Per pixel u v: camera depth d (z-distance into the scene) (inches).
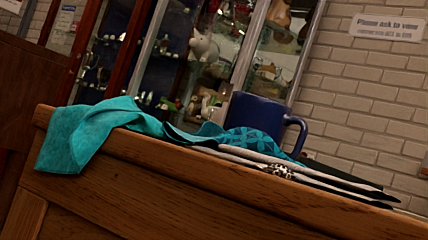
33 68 85.38
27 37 236.25
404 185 126.47
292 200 22.62
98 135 30.06
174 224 26.37
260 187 23.68
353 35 143.11
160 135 31.01
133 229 27.87
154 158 27.78
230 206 24.70
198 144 32.20
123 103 32.30
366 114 136.20
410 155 127.24
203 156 25.99
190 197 26.17
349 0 146.50
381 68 136.71
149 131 30.73
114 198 29.20
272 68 145.64
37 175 33.63
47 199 32.54
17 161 86.32
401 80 132.78
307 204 22.18
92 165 30.86
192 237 25.55
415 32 133.33
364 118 136.14
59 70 87.53
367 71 138.60
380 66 136.95
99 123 30.57
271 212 23.20
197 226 25.53
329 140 140.43
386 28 138.08
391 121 131.90
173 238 26.20
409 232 19.57
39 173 33.56
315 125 143.78
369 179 131.72
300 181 28.12
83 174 31.13
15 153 86.27
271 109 37.34
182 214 26.22
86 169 31.08
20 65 84.30
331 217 21.44
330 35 147.43
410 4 136.01
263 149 30.89
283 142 148.41
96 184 30.29
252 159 29.80
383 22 138.95
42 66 86.06
